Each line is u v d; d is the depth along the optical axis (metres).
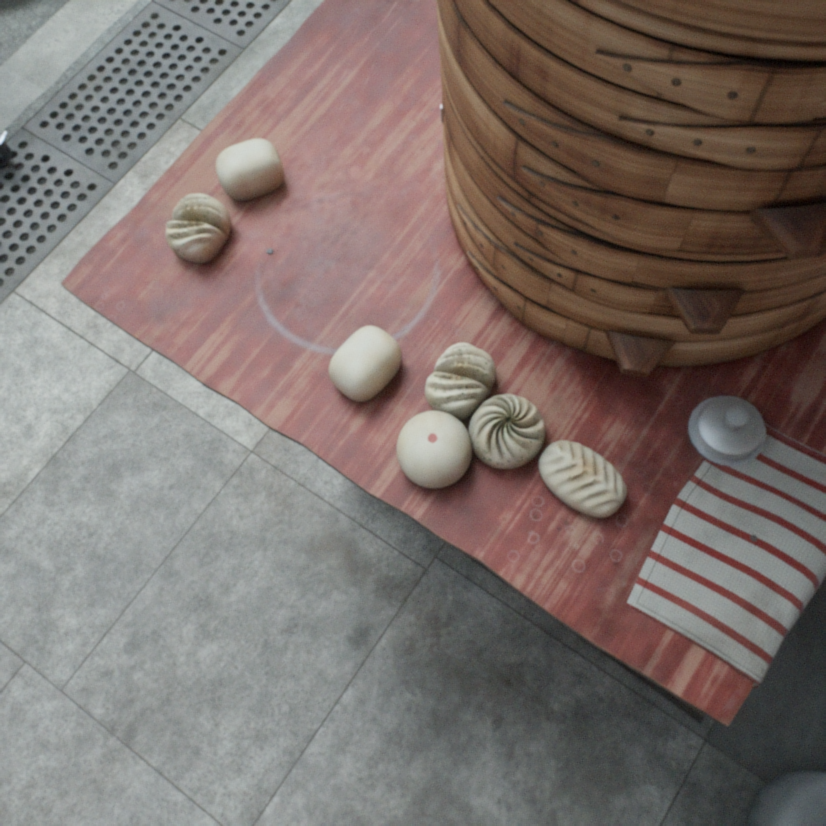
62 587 1.552
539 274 0.819
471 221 0.866
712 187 0.610
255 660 1.484
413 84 1.067
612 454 0.868
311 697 1.455
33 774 1.434
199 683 1.474
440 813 1.376
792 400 0.880
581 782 1.382
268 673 1.474
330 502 1.585
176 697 1.468
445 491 0.863
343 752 1.419
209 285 0.972
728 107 0.535
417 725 1.428
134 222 1.011
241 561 1.552
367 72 1.079
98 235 1.843
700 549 0.825
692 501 0.844
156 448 1.646
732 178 0.598
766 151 0.565
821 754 1.378
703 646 0.791
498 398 0.860
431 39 1.093
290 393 0.915
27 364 1.732
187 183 1.028
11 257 1.834
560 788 1.380
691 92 0.533
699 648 0.792
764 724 1.400
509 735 1.414
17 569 1.570
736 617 0.799
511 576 0.826
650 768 1.384
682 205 0.637
